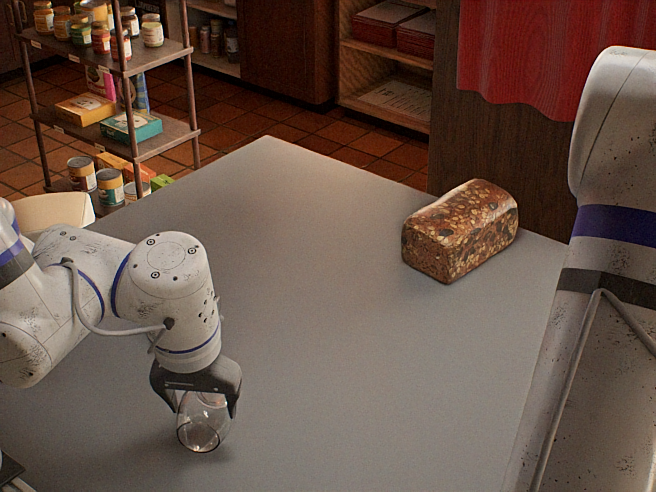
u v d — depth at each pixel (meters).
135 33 3.383
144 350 1.674
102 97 3.632
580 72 2.155
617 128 0.735
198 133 3.505
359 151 4.326
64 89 4.952
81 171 3.700
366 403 1.554
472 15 2.275
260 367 1.633
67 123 3.552
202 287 1.191
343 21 4.382
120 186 3.648
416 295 1.813
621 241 0.722
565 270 0.766
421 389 1.583
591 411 0.708
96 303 1.197
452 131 2.496
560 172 2.333
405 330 1.720
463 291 1.823
